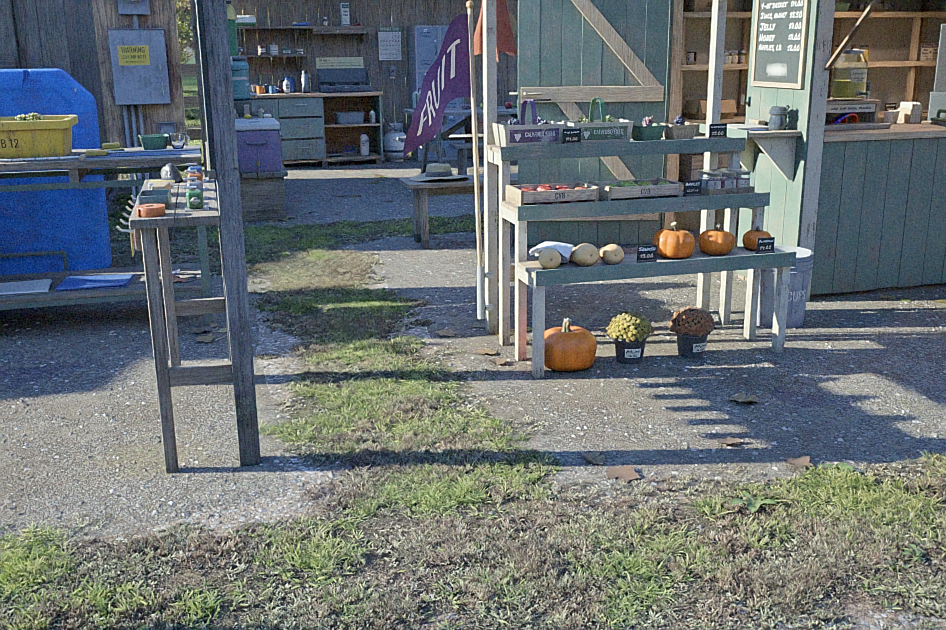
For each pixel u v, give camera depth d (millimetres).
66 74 5223
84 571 2590
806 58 4930
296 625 2343
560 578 2520
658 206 4267
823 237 5192
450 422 3603
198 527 2814
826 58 4906
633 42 6325
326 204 8699
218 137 2952
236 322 3113
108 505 2975
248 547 2705
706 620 2349
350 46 11754
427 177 6718
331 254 6536
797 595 2428
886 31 7180
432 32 11560
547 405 3767
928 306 5126
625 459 3268
